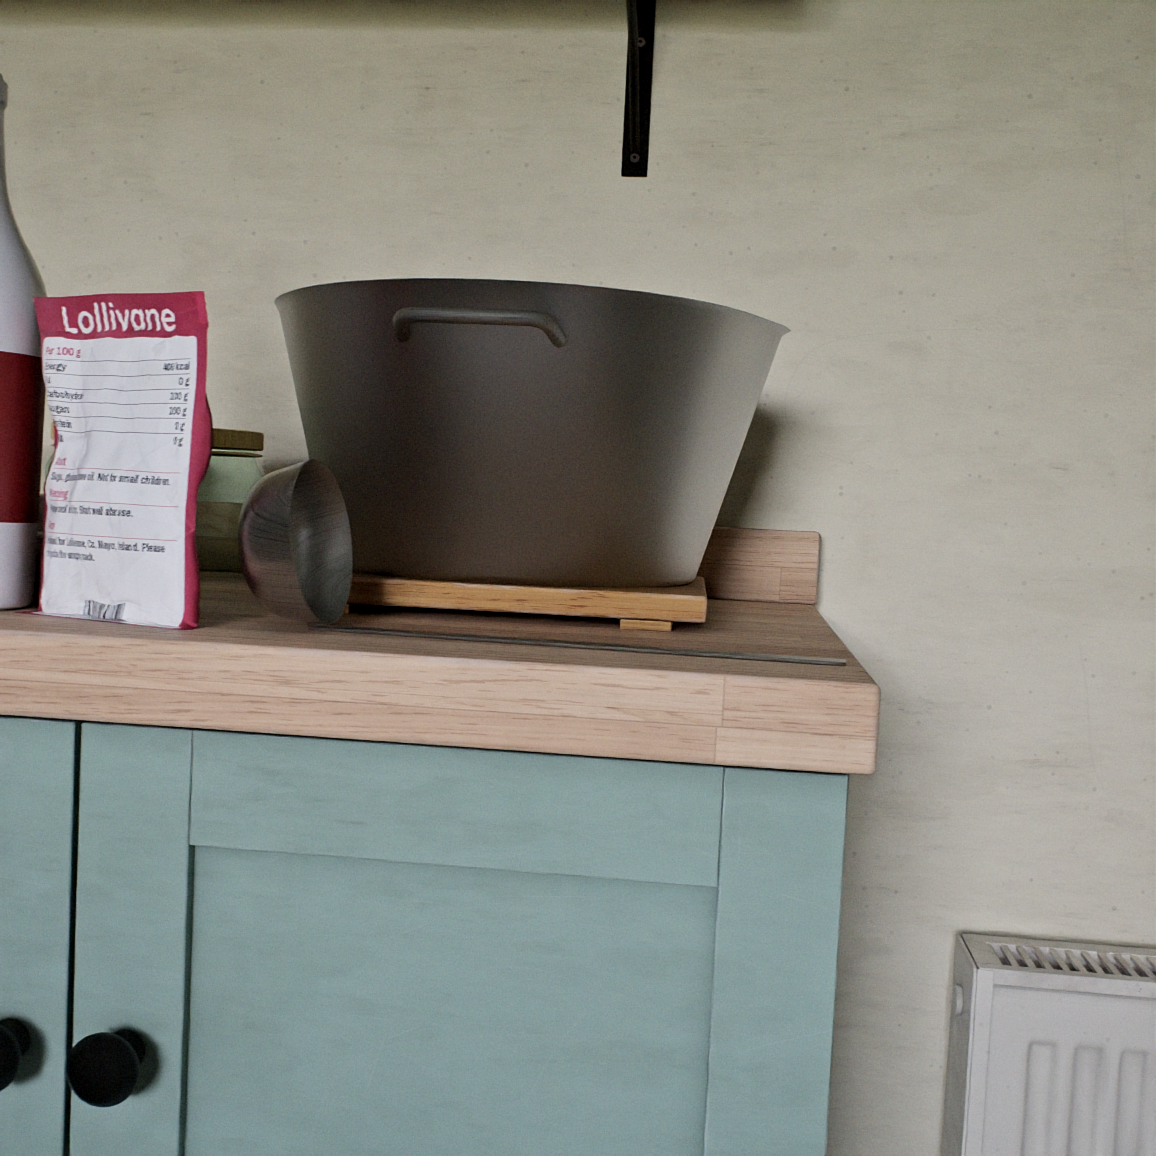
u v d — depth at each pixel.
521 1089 0.644
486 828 0.631
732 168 1.151
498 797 0.630
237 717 0.622
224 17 1.197
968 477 1.141
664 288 1.163
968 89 1.125
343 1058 0.654
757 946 0.619
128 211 1.216
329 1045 0.654
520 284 0.762
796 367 1.153
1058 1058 1.032
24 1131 0.667
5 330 0.710
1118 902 1.144
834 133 1.140
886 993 1.171
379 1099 0.653
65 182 1.222
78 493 0.695
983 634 1.146
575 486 0.802
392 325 0.786
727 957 0.621
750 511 1.164
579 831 0.626
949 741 1.154
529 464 0.793
